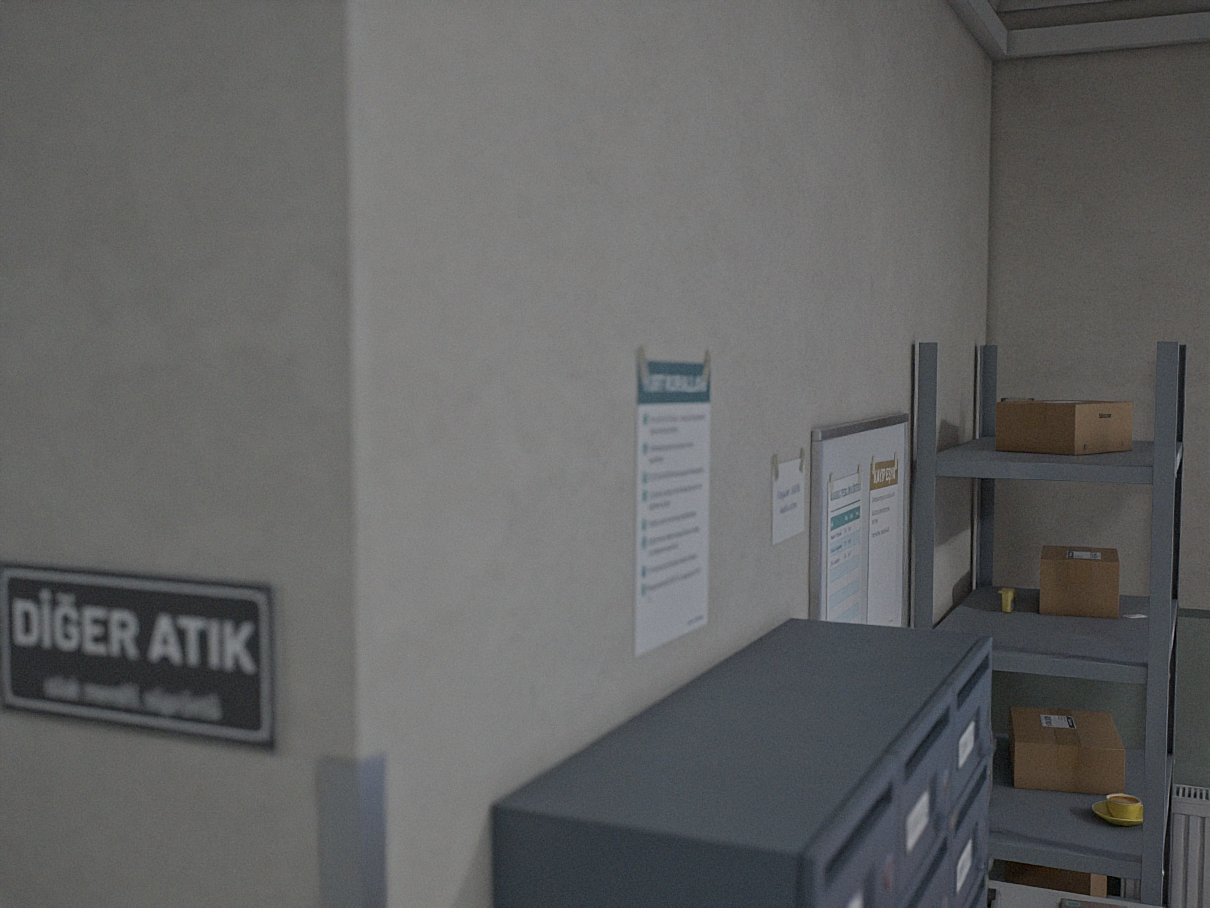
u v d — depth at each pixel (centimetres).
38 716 102.8
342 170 88.0
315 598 91.2
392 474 93.3
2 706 103.8
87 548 99.5
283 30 89.2
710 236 150.3
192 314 94.0
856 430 208.8
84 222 97.5
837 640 169.3
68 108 97.4
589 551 123.4
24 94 99.1
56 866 103.0
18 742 103.8
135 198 95.4
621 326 128.5
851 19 204.0
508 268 107.7
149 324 95.6
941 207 274.5
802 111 181.7
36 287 99.9
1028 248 328.3
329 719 91.4
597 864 103.9
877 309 225.4
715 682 147.6
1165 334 316.8
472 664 104.3
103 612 98.8
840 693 142.9
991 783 273.0
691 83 143.5
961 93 291.6
